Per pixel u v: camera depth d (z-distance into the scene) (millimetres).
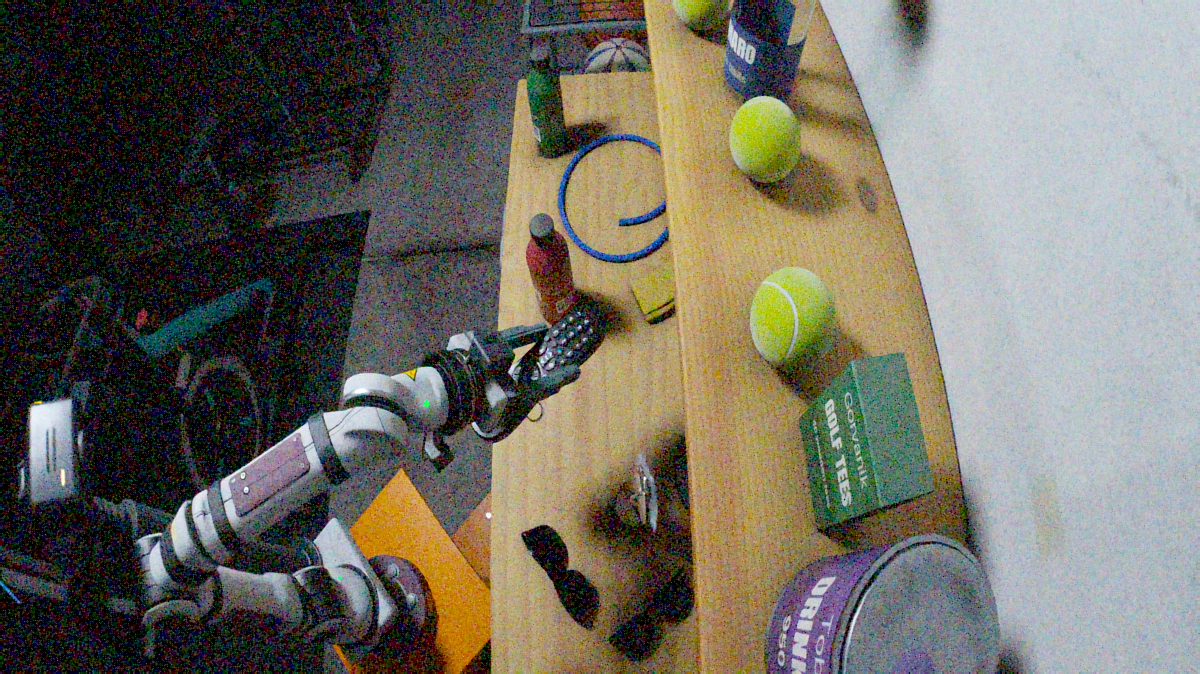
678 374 819
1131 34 132
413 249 1988
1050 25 197
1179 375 128
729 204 427
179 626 301
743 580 320
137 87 1404
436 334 1849
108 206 2293
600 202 942
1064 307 223
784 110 383
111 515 305
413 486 924
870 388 261
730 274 402
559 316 825
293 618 486
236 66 1523
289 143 1852
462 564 872
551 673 660
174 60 1383
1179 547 115
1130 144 152
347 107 2336
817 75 489
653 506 594
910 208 411
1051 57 204
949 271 356
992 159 285
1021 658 235
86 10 971
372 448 369
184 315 1188
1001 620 266
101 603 1039
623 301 867
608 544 727
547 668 662
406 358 1817
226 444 1317
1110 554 169
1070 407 218
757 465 348
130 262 2081
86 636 1290
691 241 414
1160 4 103
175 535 286
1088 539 191
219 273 1993
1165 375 138
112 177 2404
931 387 363
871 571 206
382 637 741
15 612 1203
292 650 1413
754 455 350
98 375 1347
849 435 274
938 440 347
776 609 304
